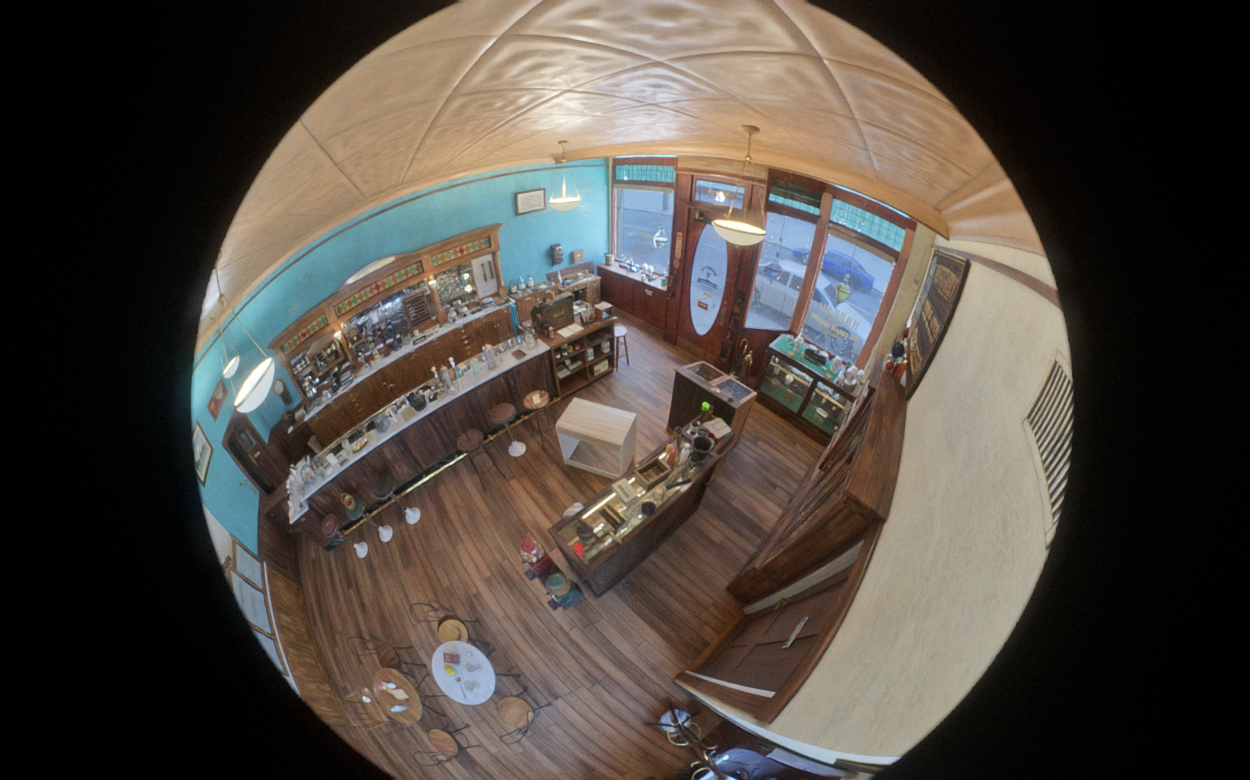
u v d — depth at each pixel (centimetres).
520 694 164.9
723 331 487.5
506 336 577.6
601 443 328.0
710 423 324.2
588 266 685.4
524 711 139.9
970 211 50.8
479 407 369.7
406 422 286.5
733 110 104.5
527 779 91.1
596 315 446.6
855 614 69.6
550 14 16.9
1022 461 20.4
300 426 317.5
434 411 318.8
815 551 153.4
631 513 323.0
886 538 89.3
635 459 397.4
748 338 477.2
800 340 393.0
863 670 38.9
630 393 490.2
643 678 202.7
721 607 256.9
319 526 213.2
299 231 132.7
